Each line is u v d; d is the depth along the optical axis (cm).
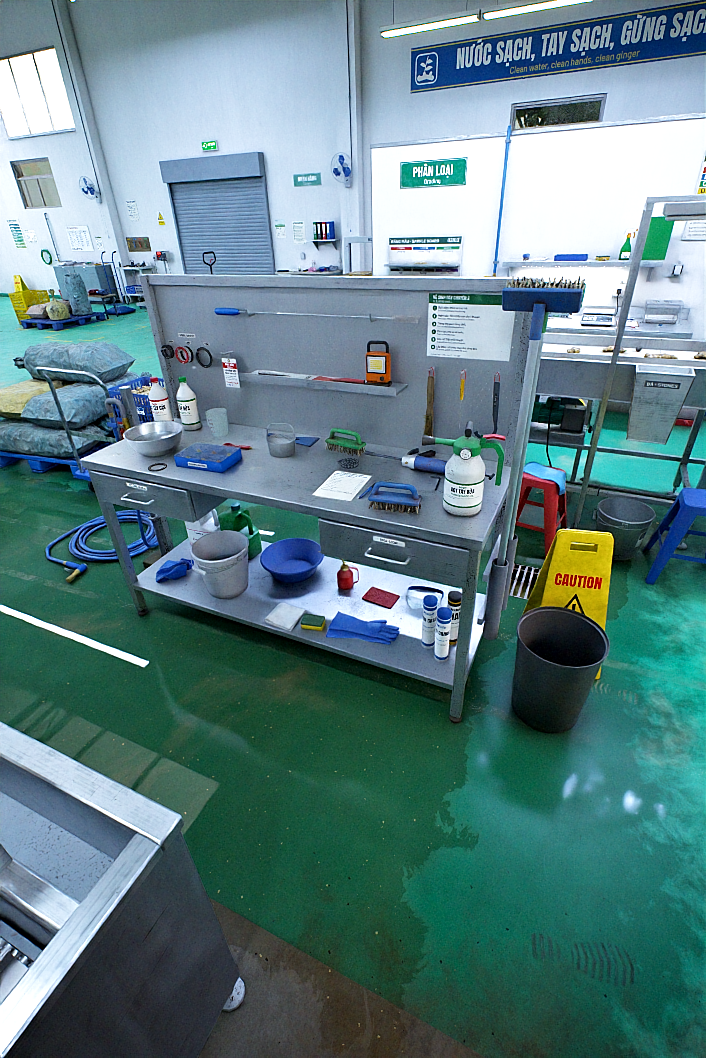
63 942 72.7
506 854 156.9
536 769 180.4
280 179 1007.6
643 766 180.0
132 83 1035.0
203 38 940.0
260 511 346.2
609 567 199.0
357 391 192.3
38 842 123.7
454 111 838.6
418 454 198.3
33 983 68.9
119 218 1205.1
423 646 204.9
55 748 194.2
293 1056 120.7
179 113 1025.7
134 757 189.8
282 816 169.2
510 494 161.3
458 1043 121.7
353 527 168.4
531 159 420.6
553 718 186.4
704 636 232.7
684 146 379.2
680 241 407.1
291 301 199.1
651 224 397.1
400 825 165.4
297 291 196.0
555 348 317.7
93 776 94.5
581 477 373.4
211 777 181.9
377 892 149.3
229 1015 127.3
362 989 130.7
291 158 979.7
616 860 154.5
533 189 430.0
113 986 81.4
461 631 172.8
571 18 729.4
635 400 251.8
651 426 254.3
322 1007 128.0
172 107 1025.5
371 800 172.8
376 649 205.1
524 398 145.9
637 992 128.4
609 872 151.7
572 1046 120.6
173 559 264.8
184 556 266.8
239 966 135.6
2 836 125.2
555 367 276.3
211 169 1035.0
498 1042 121.6
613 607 251.6
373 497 165.9
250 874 154.6
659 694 206.1
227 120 994.0
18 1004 67.1
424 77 832.5
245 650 235.0
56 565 299.2
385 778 179.4
